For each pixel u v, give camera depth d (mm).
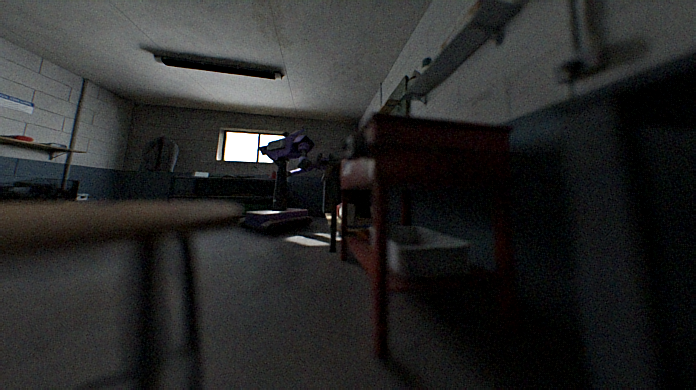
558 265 549
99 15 1403
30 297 683
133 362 137
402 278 552
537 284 599
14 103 1700
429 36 1272
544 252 584
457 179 533
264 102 2718
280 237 1658
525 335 531
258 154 3197
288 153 2064
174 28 1505
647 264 167
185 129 2888
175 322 563
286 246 1382
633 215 171
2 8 1359
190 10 1354
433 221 1138
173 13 1379
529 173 635
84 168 2234
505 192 576
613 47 465
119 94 2550
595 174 194
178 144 2845
